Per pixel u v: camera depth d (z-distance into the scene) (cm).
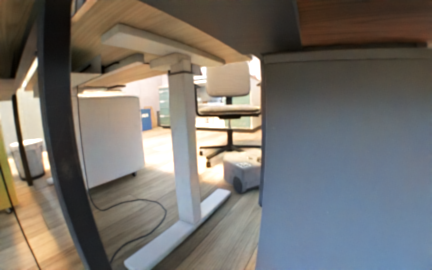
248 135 267.9
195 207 65.1
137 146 121.2
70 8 18.7
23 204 74.1
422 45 37.5
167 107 360.4
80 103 84.9
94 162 93.7
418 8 23.0
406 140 20.0
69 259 45.6
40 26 16.7
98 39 41.0
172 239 56.7
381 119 21.8
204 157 167.9
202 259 51.1
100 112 96.0
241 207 82.0
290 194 32.0
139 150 122.9
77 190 21.9
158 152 191.1
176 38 48.6
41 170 115.1
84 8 27.2
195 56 62.0
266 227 35.6
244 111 129.3
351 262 26.1
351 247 26.1
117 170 107.5
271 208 34.5
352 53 22.7
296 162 30.7
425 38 34.7
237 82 170.5
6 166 61.8
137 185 109.5
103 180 98.7
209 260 50.6
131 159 117.1
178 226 64.3
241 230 65.1
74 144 21.7
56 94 19.1
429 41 35.8
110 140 102.8
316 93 27.0
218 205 81.1
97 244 23.9
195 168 64.0
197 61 70.1
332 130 26.5
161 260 50.4
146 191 101.5
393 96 20.3
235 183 97.9
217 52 66.0
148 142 246.0
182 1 16.5
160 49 50.6
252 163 97.1
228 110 129.8
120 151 109.4
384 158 22.2
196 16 20.3
